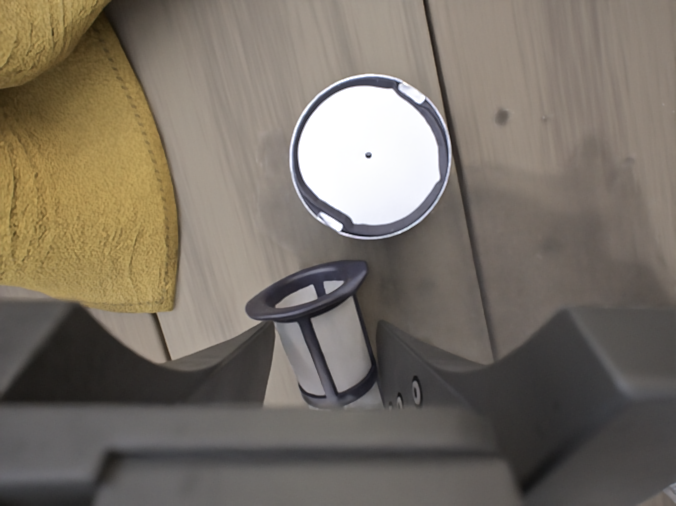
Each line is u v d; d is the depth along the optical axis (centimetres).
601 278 15.3
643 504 16.7
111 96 14.9
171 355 16.9
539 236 15.2
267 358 13.3
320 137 13.5
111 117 15.0
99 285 15.2
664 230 14.9
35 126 14.2
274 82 14.8
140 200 14.9
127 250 14.8
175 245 15.8
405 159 13.4
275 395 16.8
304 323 12.0
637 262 15.1
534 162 14.7
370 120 13.3
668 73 14.0
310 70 14.7
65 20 11.8
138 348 16.9
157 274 15.7
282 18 14.5
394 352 11.5
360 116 13.3
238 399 9.6
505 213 15.1
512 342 15.9
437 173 13.4
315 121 13.4
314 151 13.6
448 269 15.6
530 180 14.9
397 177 13.5
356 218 13.9
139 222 14.8
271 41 14.6
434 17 14.2
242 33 14.6
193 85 15.0
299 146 13.6
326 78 14.7
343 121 13.4
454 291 15.7
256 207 15.6
